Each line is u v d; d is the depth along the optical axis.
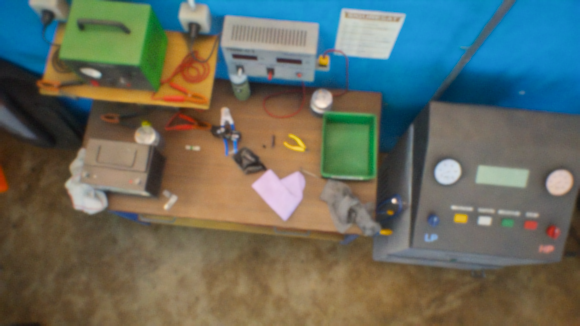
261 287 2.471
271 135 1.800
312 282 2.477
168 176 1.757
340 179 1.754
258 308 2.442
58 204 2.588
